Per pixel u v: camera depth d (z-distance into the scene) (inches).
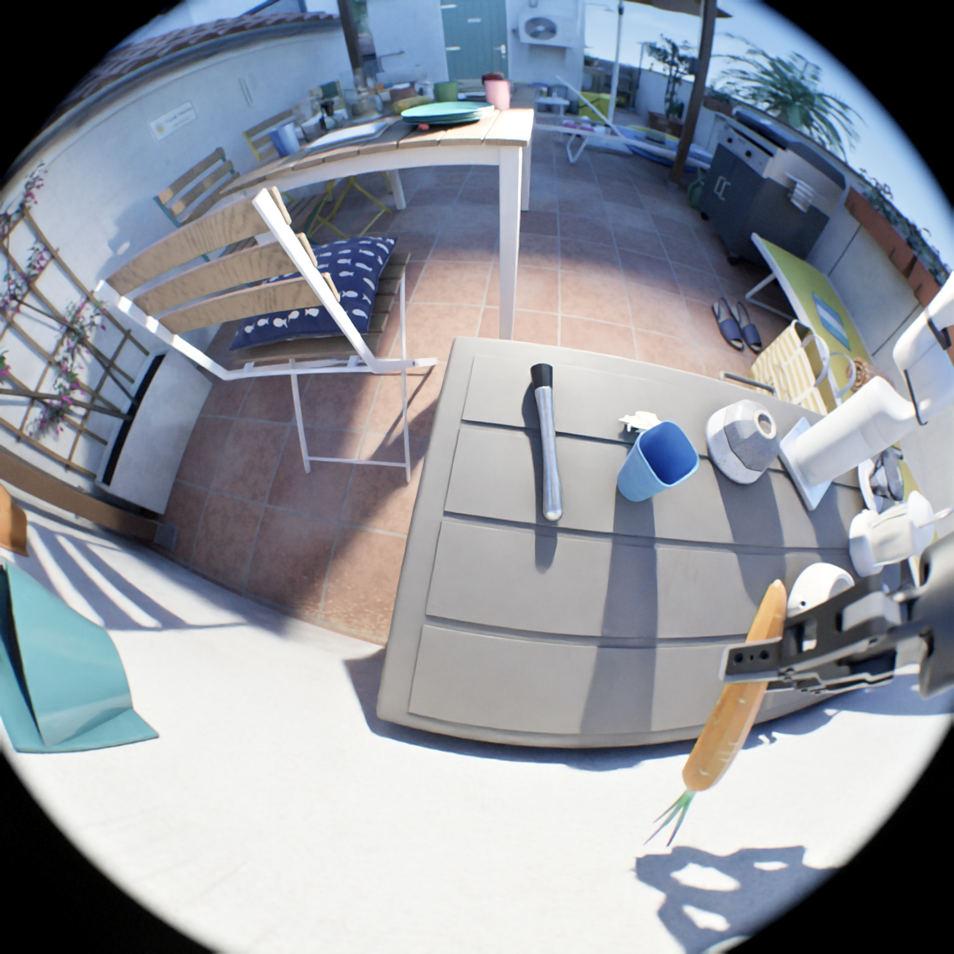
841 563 12.24
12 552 5.99
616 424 16.69
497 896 3.23
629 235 55.85
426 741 12.79
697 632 12.58
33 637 2.25
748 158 30.94
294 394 35.19
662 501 15.07
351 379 44.99
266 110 36.56
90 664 4.29
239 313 16.50
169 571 30.17
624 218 58.76
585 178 67.76
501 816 7.18
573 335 45.55
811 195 24.79
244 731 8.58
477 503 15.67
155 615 15.39
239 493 39.86
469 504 15.68
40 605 3.18
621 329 45.74
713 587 13.26
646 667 12.31
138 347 34.57
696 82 29.53
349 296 22.38
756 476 14.10
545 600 13.90
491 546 14.92
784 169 25.00
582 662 12.74
